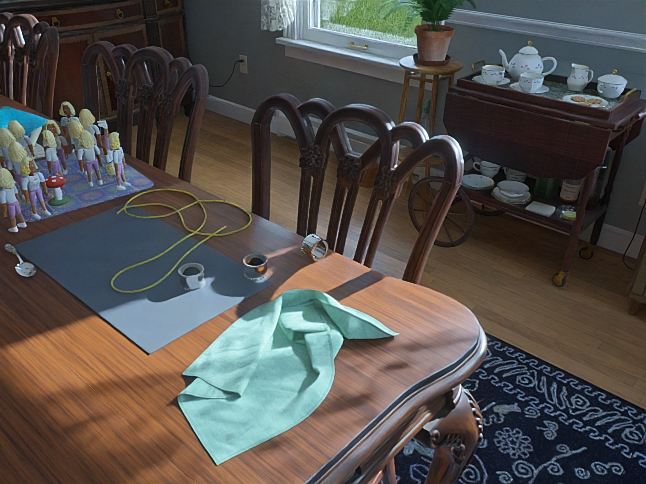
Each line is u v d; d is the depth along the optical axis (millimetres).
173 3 3807
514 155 2313
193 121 1558
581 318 2284
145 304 1028
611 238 2702
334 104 3537
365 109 1242
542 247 2737
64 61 3300
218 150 3695
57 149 1456
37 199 1366
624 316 2299
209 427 796
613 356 2100
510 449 1736
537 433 1789
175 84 1655
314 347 922
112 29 3447
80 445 770
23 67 2094
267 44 3724
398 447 941
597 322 2264
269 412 820
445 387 902
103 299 1039
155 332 963
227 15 3870
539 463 1696
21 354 917
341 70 3404
